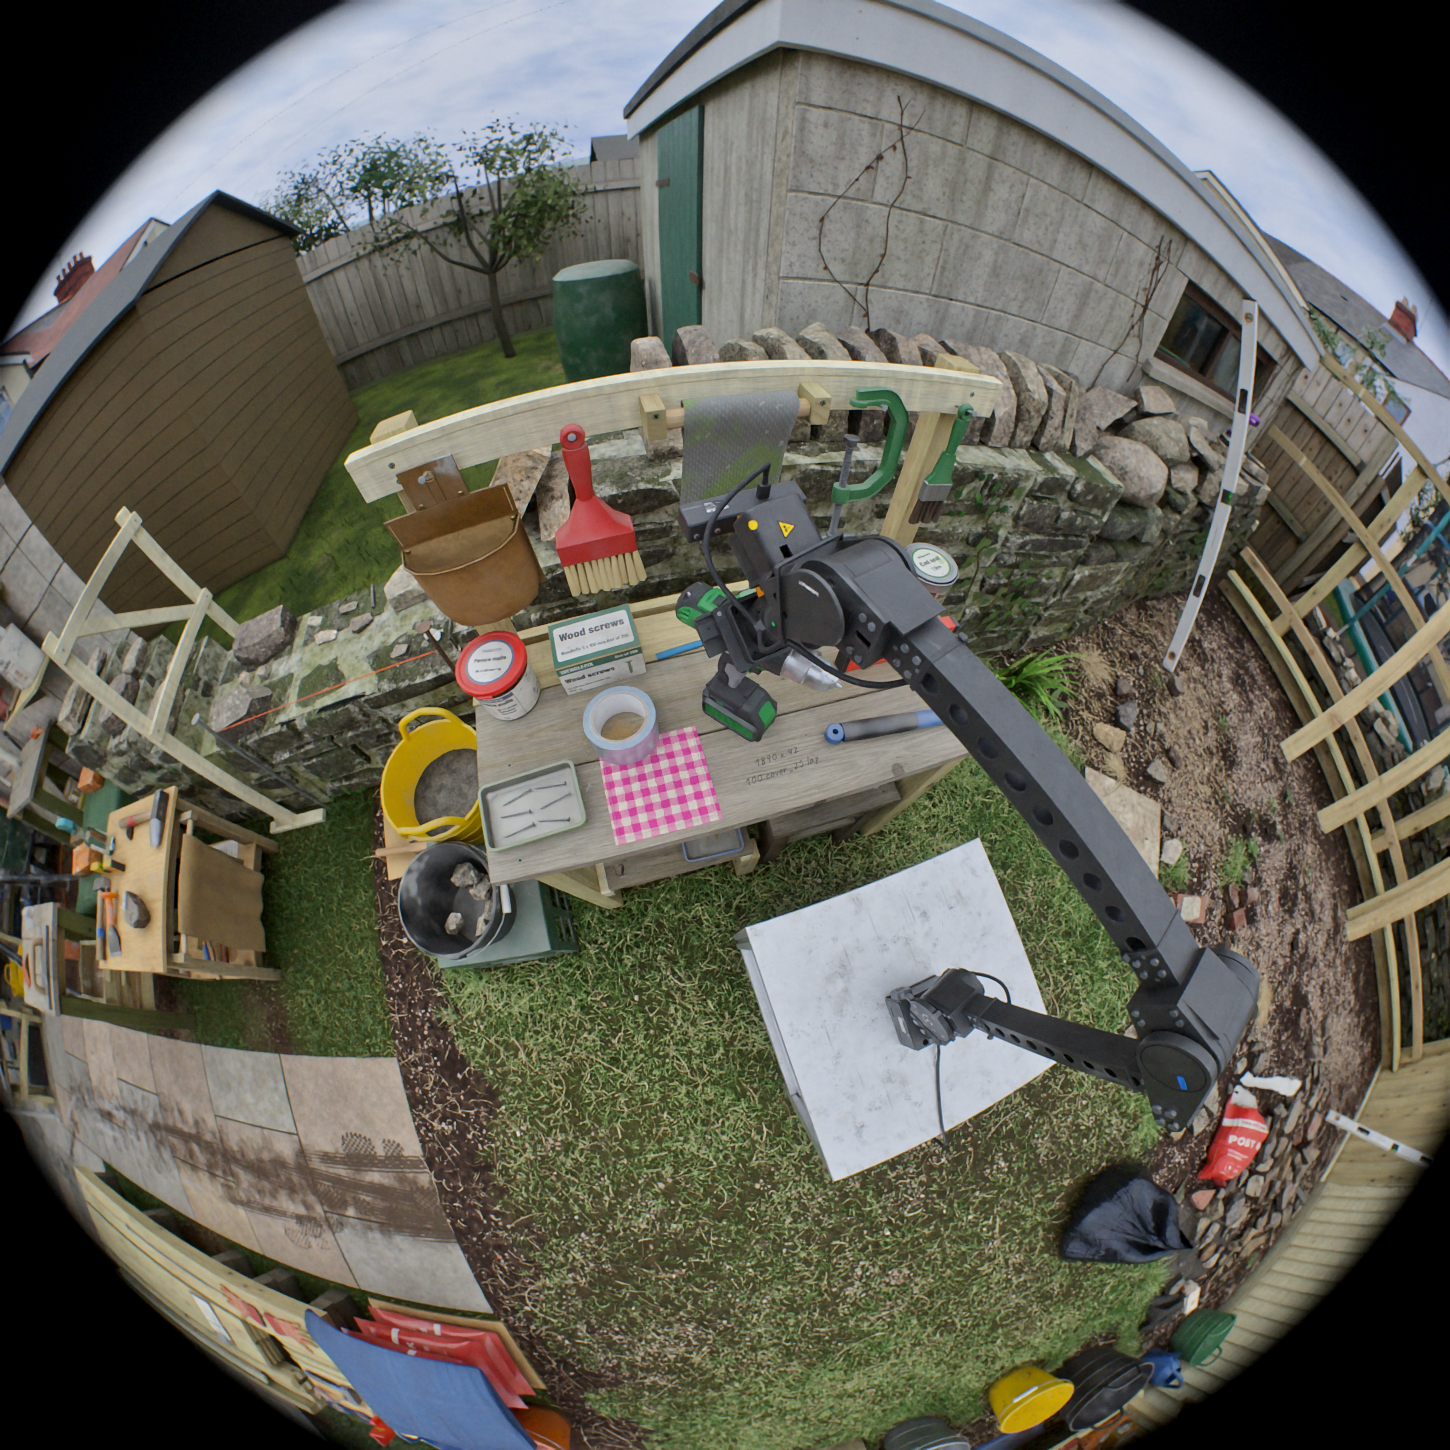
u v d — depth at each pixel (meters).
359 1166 0.729
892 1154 0.527
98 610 0.632
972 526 1.068
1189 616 1.477
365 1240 0.582
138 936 0.520
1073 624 1.625
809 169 0.526
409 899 0.812
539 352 3.086
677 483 0.803
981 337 0.967
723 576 1.032
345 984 1.015
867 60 0.248
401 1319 0.398
